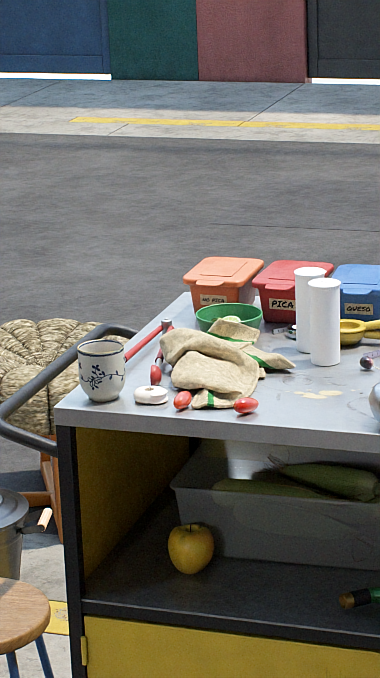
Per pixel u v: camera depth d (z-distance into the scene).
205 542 2.811
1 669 3.721
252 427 2.569
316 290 2.769
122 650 2.769
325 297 2.767
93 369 2.655
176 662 2.742
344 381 2.732
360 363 2.778
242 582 2.802
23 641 2.984
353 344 2.901
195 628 2.720
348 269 3.064
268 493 2.917
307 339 2.864
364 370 2.779
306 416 2.589
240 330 2.889
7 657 2.988
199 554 2.807
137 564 2.882
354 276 3.015
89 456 2.813
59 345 4.531
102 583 2.818
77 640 2.790
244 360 2.750
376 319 2.973
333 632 2.638
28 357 4.487
